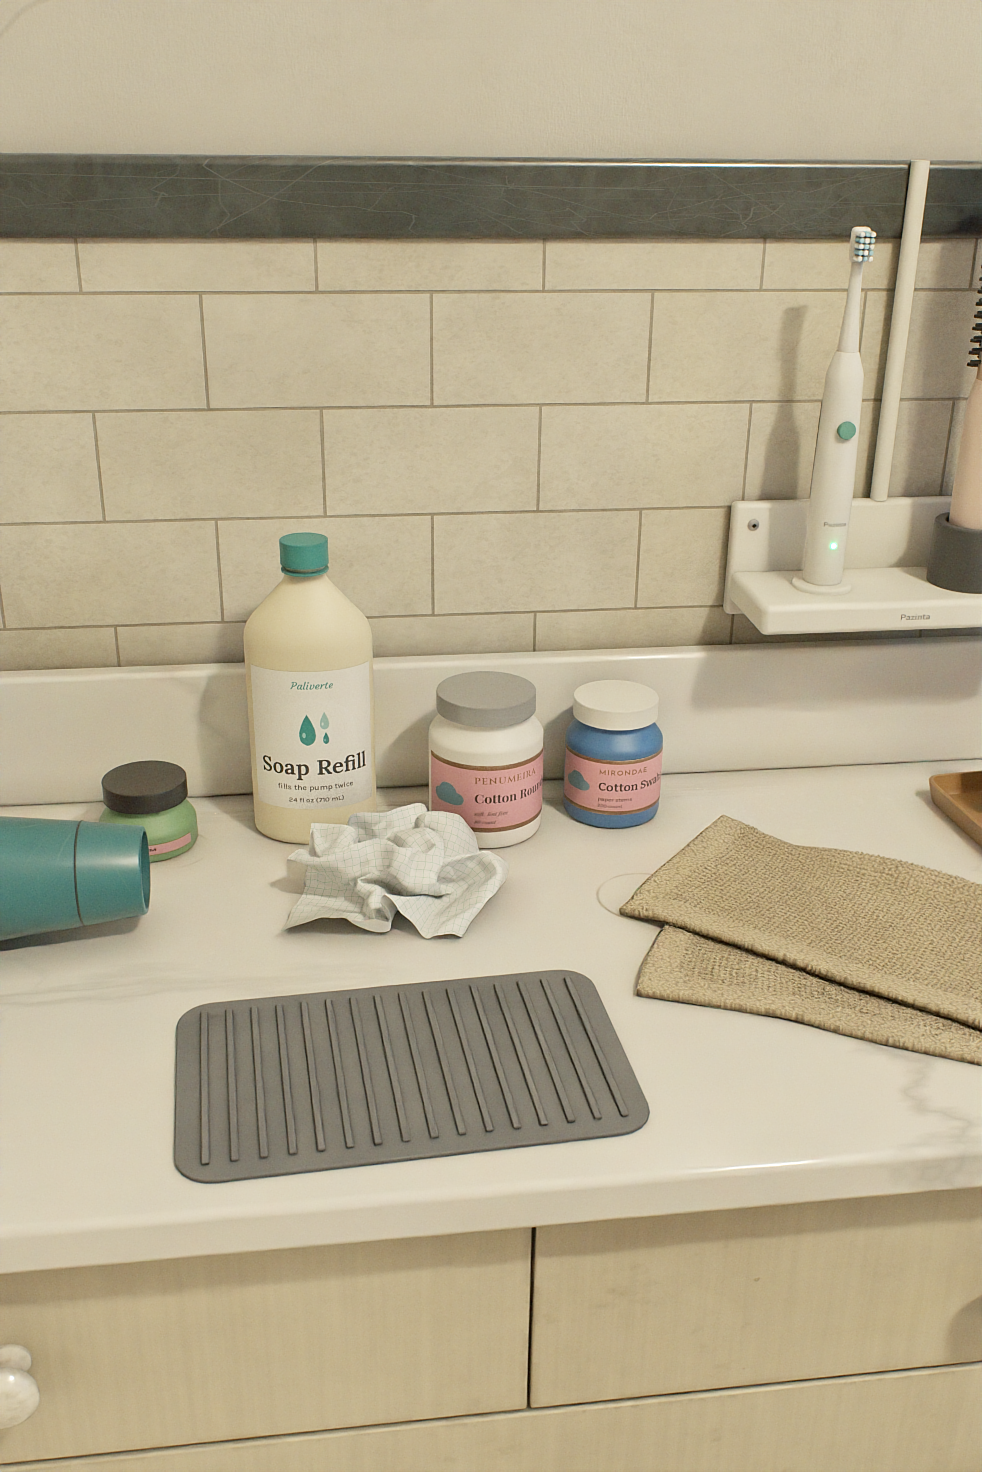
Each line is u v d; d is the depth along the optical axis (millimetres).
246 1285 720
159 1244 670
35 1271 698
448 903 922
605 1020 806
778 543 1051
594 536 1045
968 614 1003
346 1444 775
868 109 957
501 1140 712
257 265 937
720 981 840
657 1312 766
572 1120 724
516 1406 781
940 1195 759
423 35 903
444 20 901
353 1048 779
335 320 958
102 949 872
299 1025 798
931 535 1065
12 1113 731
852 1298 782
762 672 1080
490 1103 738
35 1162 698
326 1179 689
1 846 837
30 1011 812
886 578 1042
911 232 971
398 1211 682
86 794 1047
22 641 1019
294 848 992
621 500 1036
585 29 914
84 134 900
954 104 963
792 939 873
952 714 1118
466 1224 691
